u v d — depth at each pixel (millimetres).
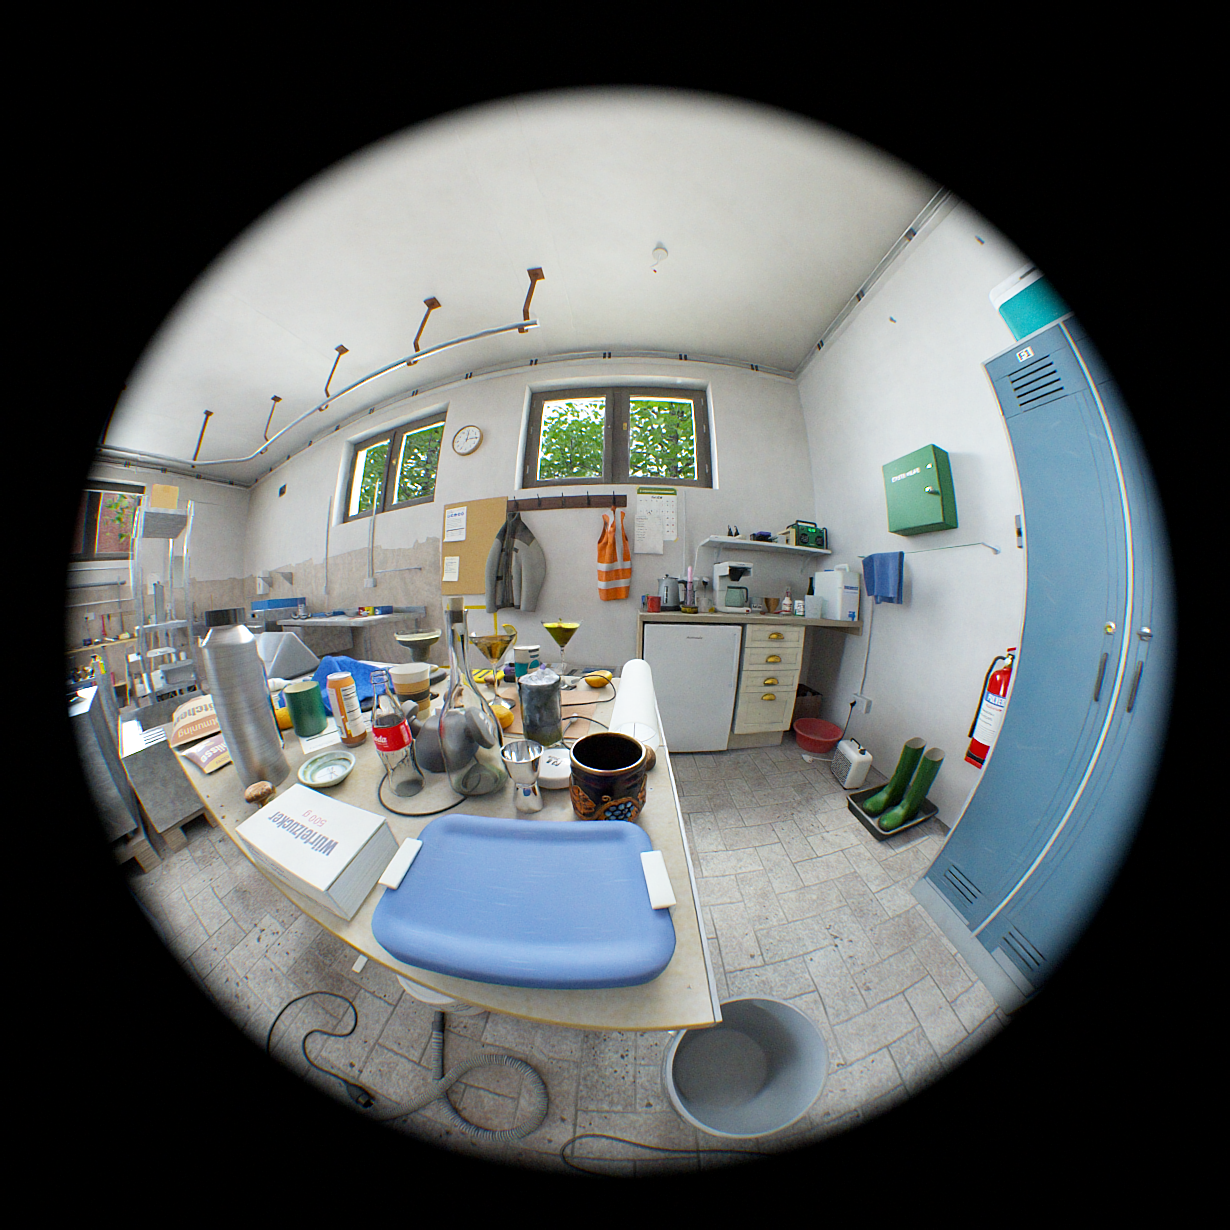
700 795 1239
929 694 909
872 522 1299
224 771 151
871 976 229
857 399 1126
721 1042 193
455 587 2078
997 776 298
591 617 2096
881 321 634
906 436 867
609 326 1427
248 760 159
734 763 1499
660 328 1432
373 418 1854
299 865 93
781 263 646
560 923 116
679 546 1998
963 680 715
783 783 1254
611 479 2074
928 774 704
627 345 1646
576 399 1976
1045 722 193
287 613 1711
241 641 170
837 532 1666
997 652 546
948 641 816
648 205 414
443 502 1993
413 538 2044
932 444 657
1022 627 286
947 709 786
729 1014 232
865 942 341
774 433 1818
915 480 814
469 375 1786
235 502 1743
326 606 2172
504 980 73
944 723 790
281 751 220
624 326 1427
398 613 2033
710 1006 79
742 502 1927
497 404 1850
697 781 1356
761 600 1832
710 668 1513
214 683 132
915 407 733
